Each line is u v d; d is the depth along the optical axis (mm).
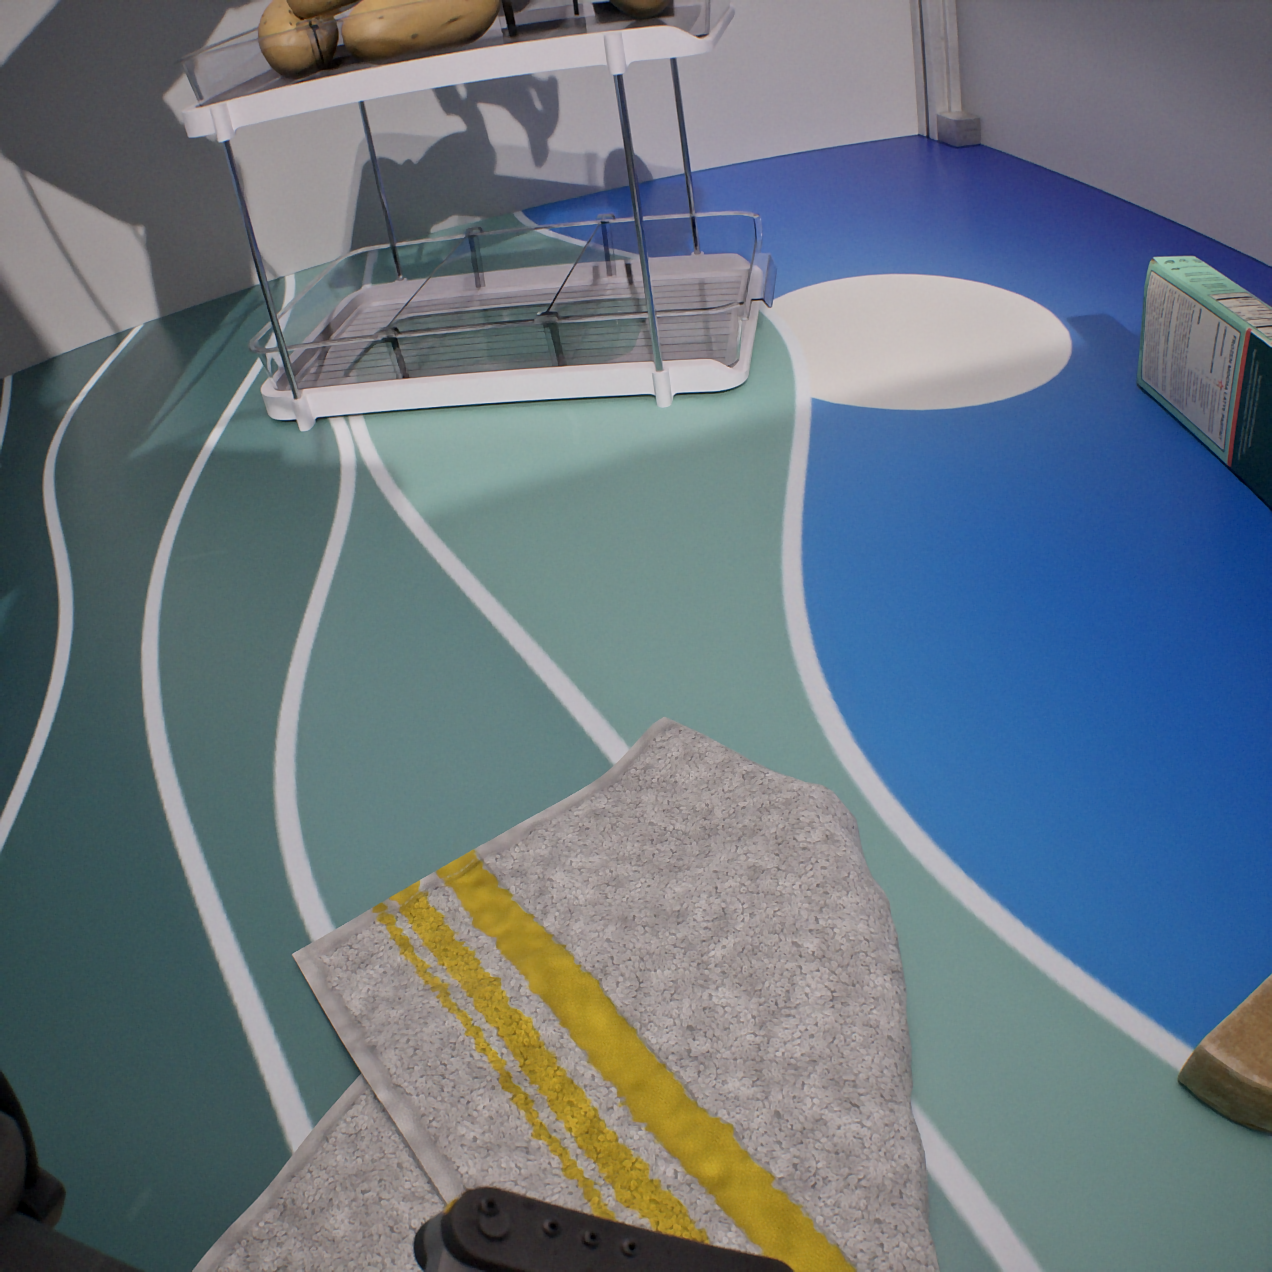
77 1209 319
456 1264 147
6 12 811
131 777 498
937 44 1114
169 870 447
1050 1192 291
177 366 925
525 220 1093
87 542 691
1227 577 503
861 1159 291
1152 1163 290
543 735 485
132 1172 332
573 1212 153
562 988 356
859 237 931
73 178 936
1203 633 475
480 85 1032
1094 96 947
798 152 1187
